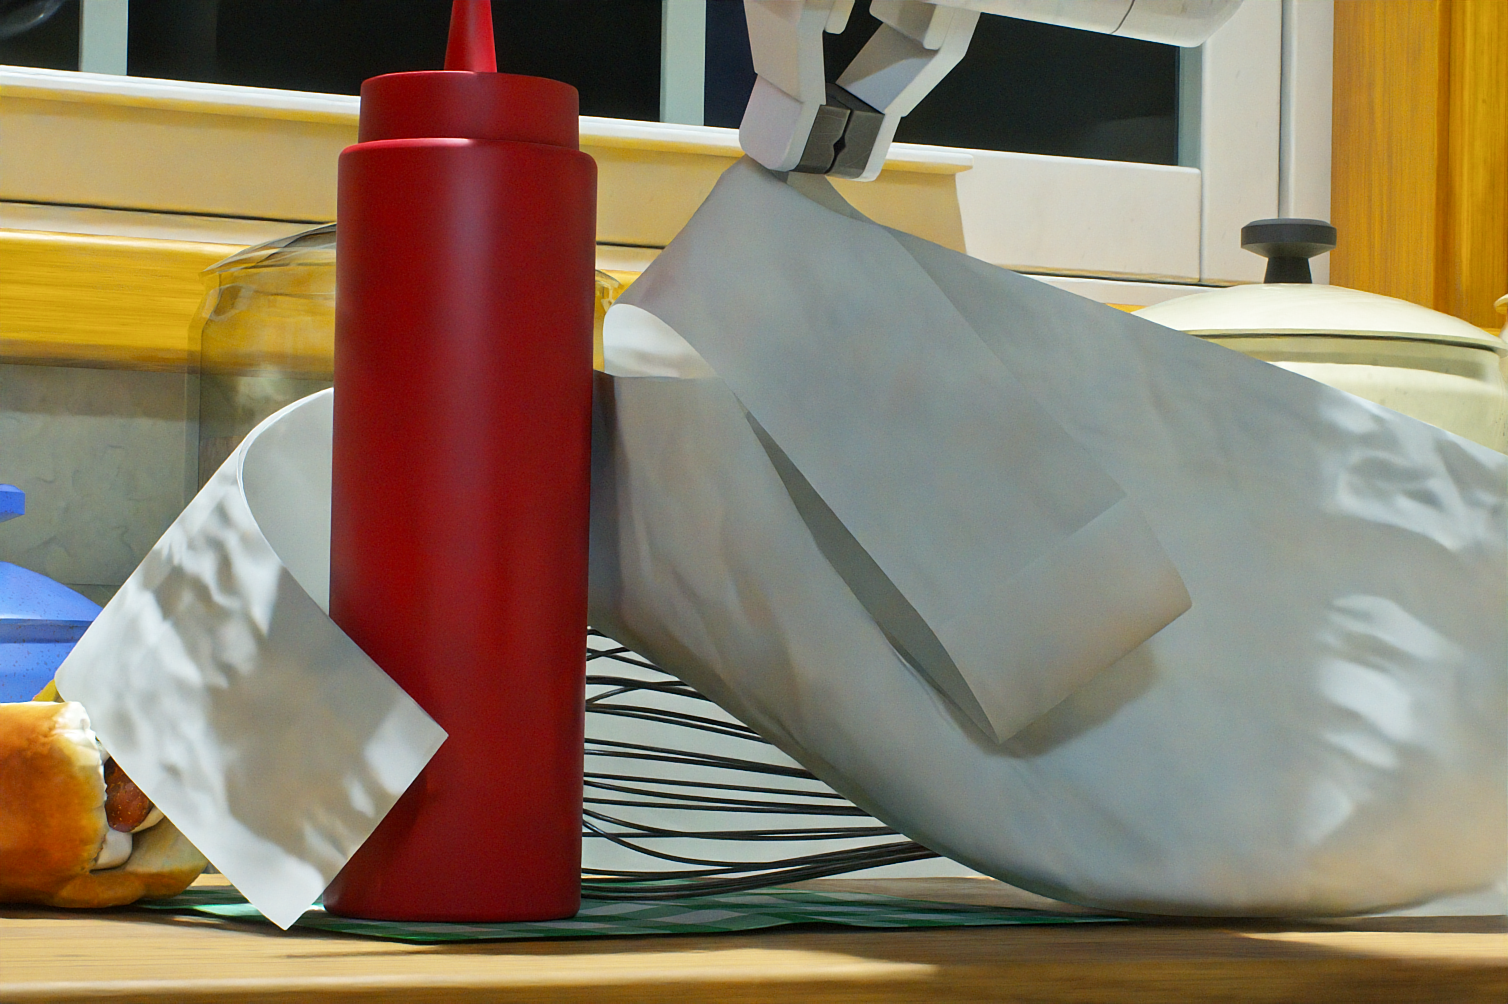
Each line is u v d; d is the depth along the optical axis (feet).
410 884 2.684
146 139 4.559
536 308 2.709
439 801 2.683
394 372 2.700
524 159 2.706
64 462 4.252
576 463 2.741
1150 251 5.132
